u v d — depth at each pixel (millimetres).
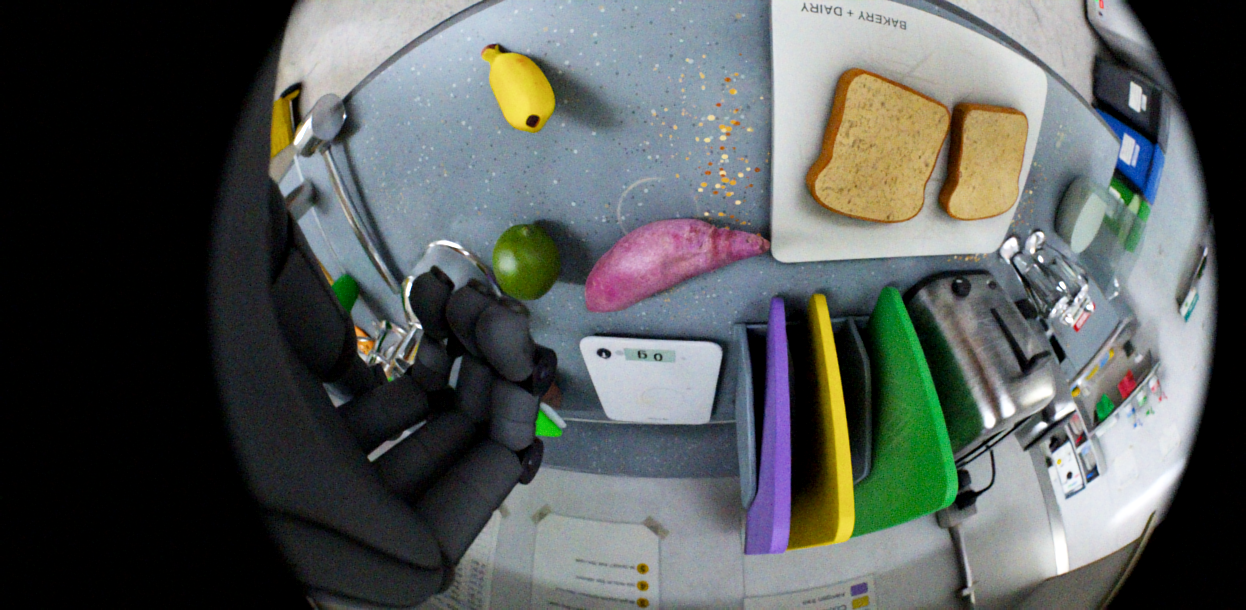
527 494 427
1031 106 153
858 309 346
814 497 210
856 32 148
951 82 161
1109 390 793
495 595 265
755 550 214
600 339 341
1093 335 869
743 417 329
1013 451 409
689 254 229
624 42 163
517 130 197
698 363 373
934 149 189
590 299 266
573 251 279
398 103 150
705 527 410
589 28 153
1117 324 664
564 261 287
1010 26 545
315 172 149
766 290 321
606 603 299
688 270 235
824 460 204
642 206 252
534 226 239
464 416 58
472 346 55
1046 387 178
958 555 294
